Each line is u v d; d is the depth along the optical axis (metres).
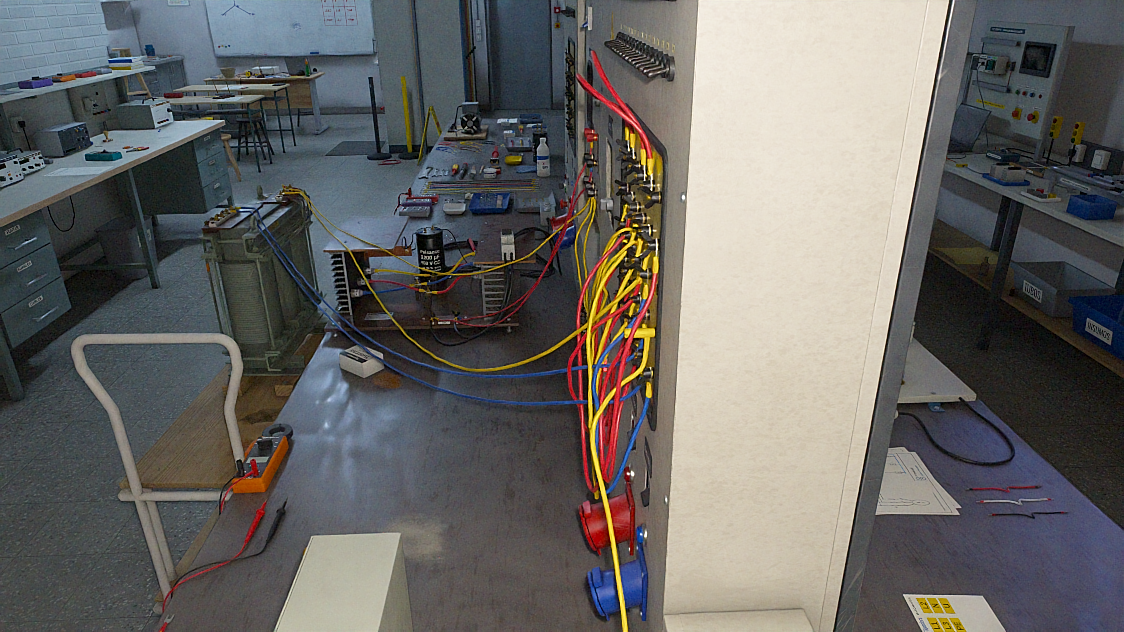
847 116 0.621
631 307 1.006
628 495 1.086
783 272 0.676
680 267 0.681
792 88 0.611
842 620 0.854
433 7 8.210
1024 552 1.337
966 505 1.458
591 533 1.084
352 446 1.678
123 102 5.834
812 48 0.598
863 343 0.709
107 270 5.265
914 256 0.675
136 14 11.020
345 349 2.131
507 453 1.643
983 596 1.243
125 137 5.310
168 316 4.502
